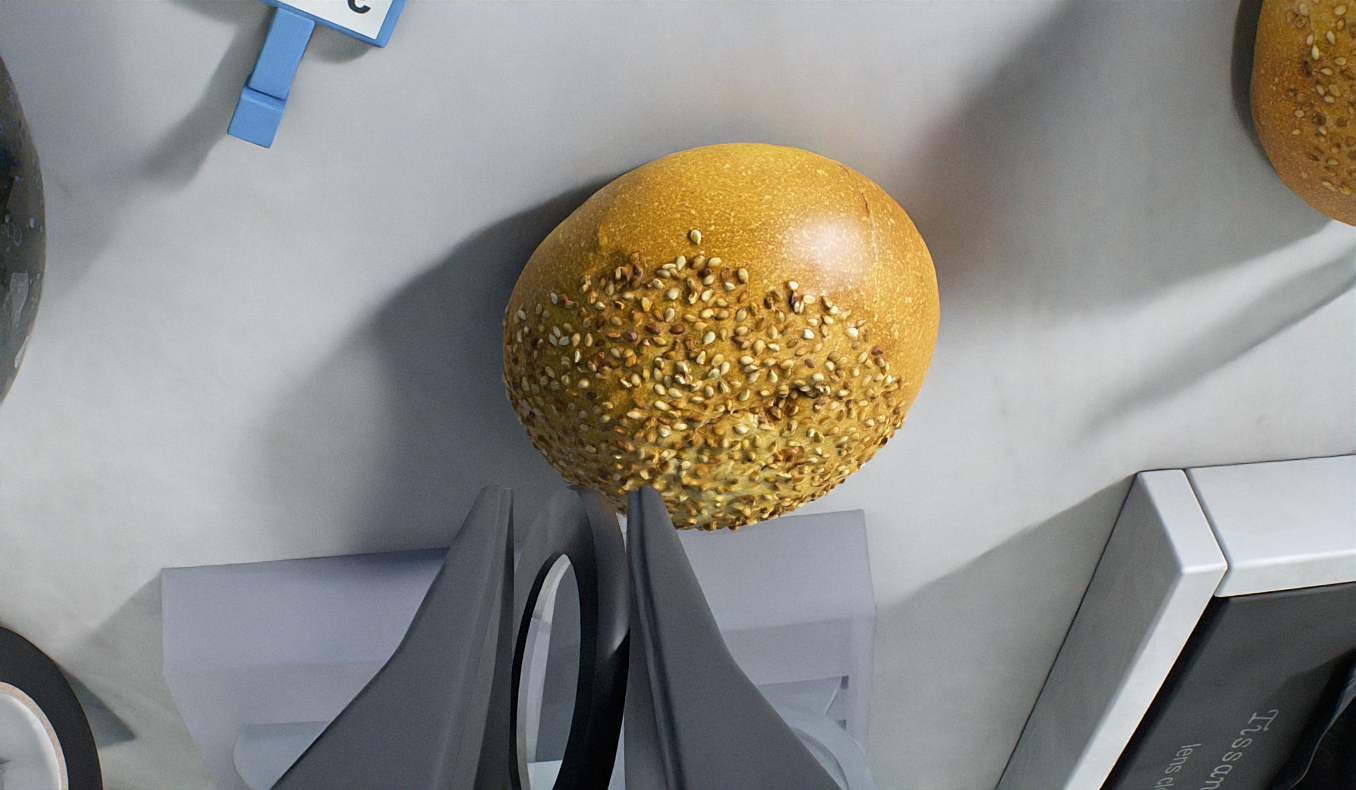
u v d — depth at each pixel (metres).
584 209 0.186
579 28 0.178
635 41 0.180
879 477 0.255
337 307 0.210
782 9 0.179
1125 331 0.232
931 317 0.198
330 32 0.174
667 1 0.176
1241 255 0.221
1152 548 0.255
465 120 0.187
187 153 0.186
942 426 0.246
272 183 0.191
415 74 0.180
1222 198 0.211
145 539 0.249
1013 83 0.191
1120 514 0.271
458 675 0.090
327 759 0.081
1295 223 0.216
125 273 0.200
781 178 0.180
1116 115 0.196
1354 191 0.177
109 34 0.170
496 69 0.181
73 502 0.239
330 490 0.243
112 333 0.209
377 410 0.229
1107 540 0.279
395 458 0.238
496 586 0.102
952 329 0.227
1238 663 0.277
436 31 0.176
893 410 0.199
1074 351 0.234
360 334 0.215
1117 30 0.185
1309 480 0.260
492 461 0.241
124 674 0.283
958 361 0.233
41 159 0.183
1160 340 0.234
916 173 0.202
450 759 0.082
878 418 0.196
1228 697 0.288
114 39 0.170
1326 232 0.218
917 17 0.181
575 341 0.184
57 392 0.218
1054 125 0.197
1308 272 0.225
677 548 0.109
